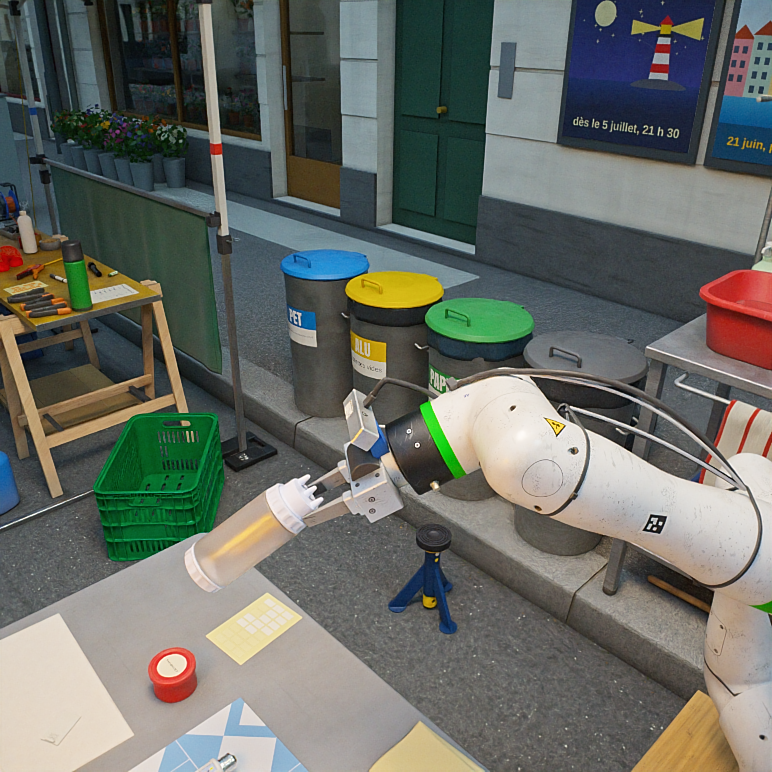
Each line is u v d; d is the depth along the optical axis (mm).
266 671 1195
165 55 8856
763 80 3542
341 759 1049
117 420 2965
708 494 769
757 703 1077
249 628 1281
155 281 3034
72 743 1056
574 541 2329
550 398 2091
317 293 2883
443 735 1089
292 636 1266
